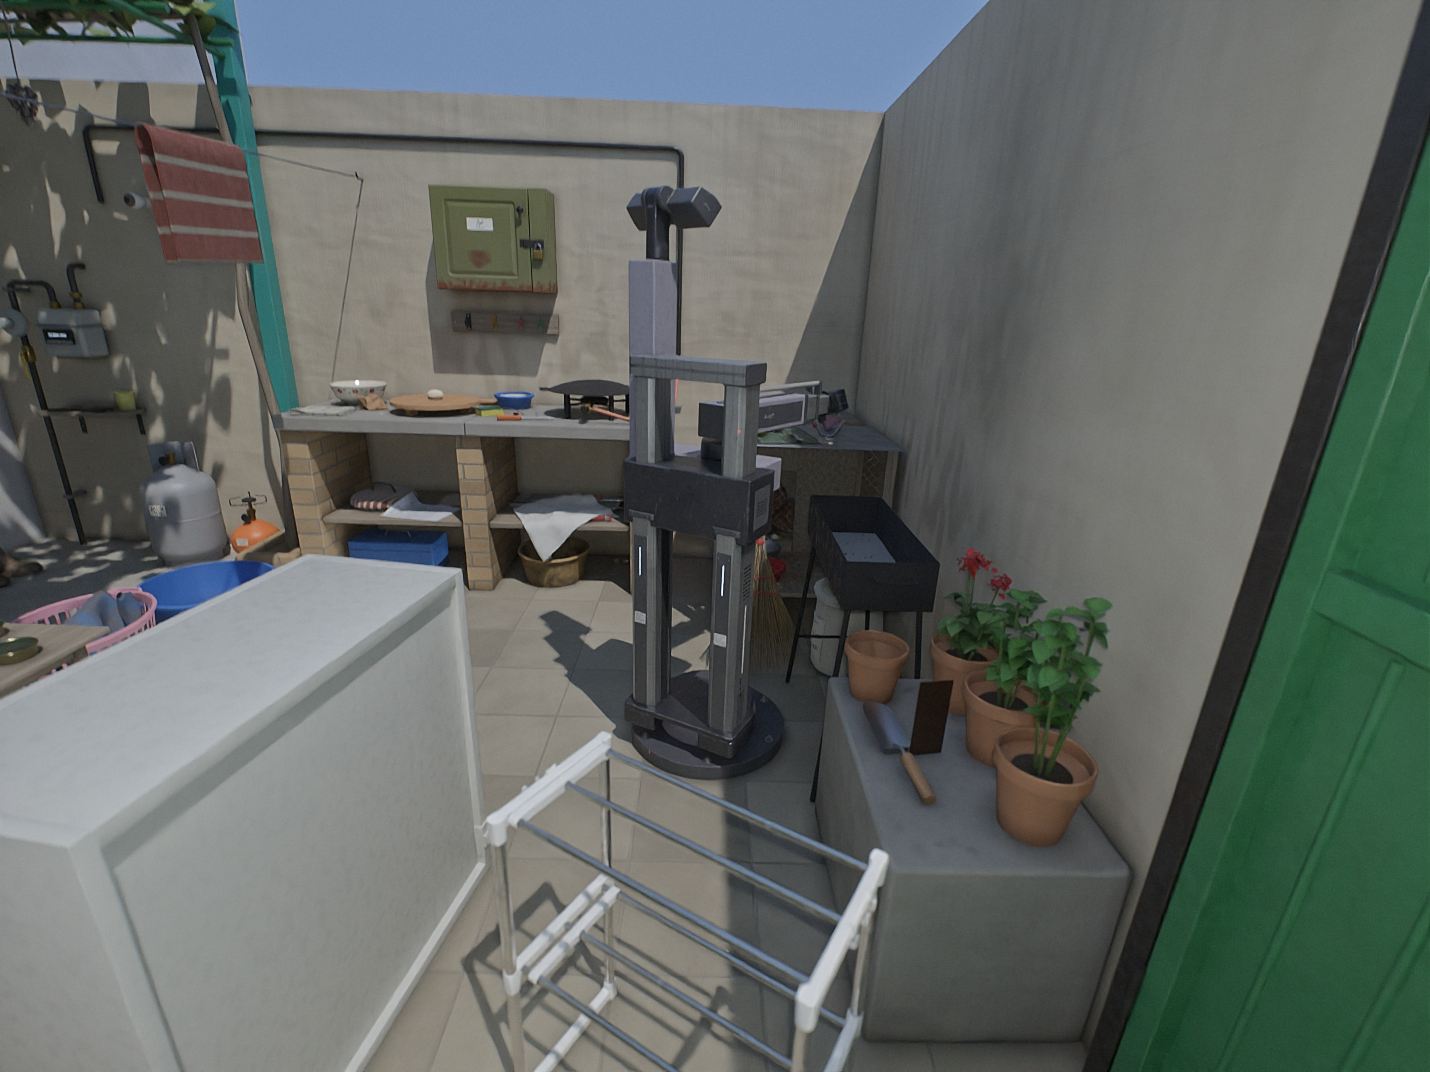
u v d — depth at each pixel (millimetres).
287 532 3172
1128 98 1213
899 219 2670
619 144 2952
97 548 3430
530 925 1467
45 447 3381
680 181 3005
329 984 1093
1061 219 1437
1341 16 799
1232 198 964
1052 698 1109
